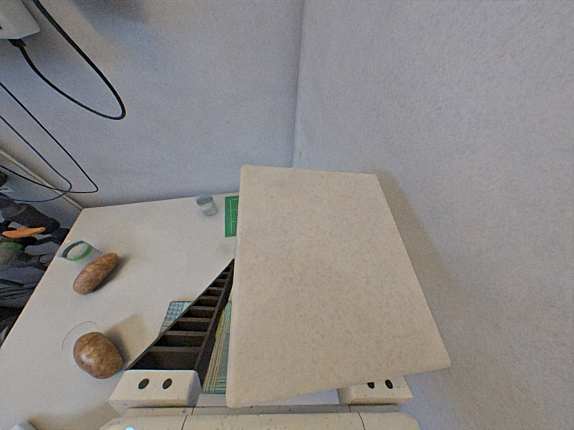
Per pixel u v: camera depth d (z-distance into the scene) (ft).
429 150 0.478
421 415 0.639
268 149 1.942
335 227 0.409
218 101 1.488
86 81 1.230
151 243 1.767
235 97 1.491
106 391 1.148
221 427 0.275
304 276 0.343
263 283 0.324
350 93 0.792
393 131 0.587
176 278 1.585
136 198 2.084
